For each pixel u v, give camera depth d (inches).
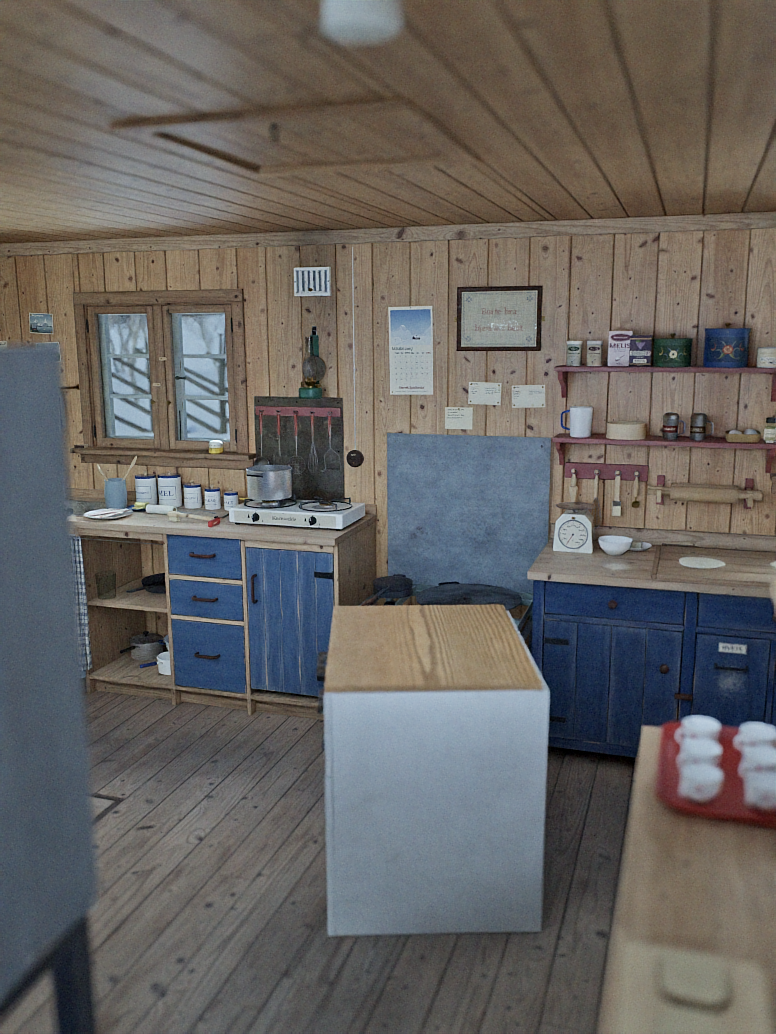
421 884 106.33
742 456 154.19
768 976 55.70
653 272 152.83
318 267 169.54
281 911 112.14
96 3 51.70
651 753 85.06
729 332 143.77
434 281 164.33
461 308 163.35
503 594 160.68
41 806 52.06
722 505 156.66
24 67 64.06
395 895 106.53
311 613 161.42
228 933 108.10
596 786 142.34
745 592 133.92
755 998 52.88
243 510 166.07
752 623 135.73
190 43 58.98
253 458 180.93
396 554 175.55
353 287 168.90
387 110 74.83
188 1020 94.48
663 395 156.11
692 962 55.16
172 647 171.90
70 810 54.47
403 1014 95.13
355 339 170.98
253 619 165.28
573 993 97.99
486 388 165.15
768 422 145.09
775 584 74.26
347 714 101.86
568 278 157.17
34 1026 93.79
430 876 106.15
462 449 167.54
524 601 161.91
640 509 161.02
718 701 139.50
